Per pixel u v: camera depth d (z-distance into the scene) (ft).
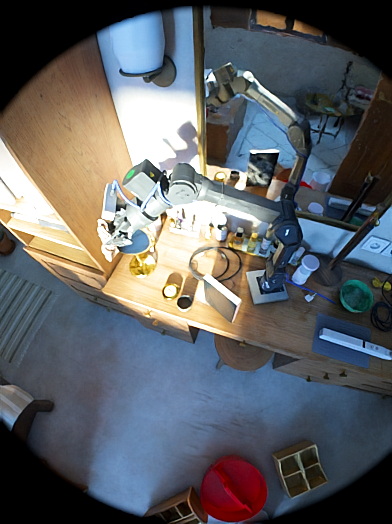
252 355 3.620
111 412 4.400
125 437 4.175
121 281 3.144
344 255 2.620
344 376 2.832
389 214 2.393
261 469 3.907
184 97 2.053
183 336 4.379
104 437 4.155
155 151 2.721
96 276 3.153
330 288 3.095
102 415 4.363
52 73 1.452
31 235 3.317
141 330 5.269
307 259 2.754
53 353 4.956
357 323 2.844
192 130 2.339
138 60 1.430
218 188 1.620
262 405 4.499
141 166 1.479
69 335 5.178
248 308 2.956
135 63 1.449
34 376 4.677
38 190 1.785
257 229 3.364
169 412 4.433
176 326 3.756
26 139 1.500
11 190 2.219
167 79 1.890
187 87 1.962
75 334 5.194
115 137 2.498
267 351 3.649
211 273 3.209
